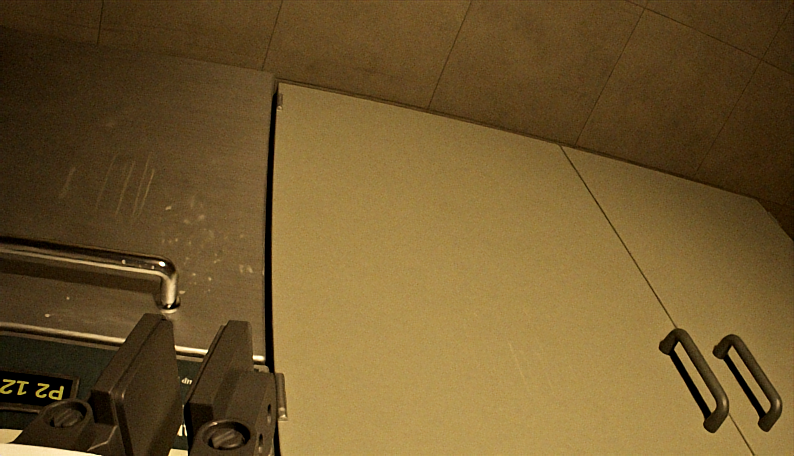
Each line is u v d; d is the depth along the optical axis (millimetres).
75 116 685
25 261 492
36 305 466
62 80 729
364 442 554
